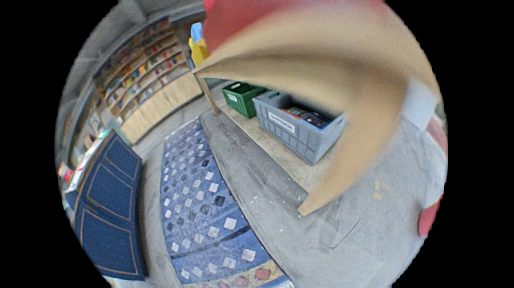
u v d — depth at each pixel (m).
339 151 0.141
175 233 0.579
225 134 1.230
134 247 0.335
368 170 0.536
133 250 0.298
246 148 1.009
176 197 0.813
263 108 0.650
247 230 0.555
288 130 0.555
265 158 0.887
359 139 0.098
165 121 2.425
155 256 0.403
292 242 0.448
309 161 0.525
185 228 0.608
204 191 0.805
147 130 2.260
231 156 0.990
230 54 0.156
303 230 0.477
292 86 0.178
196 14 1.296
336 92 0.111
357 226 0.351
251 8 0.064
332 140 0.504
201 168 0.977
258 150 0.959
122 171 0.750
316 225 0.471
